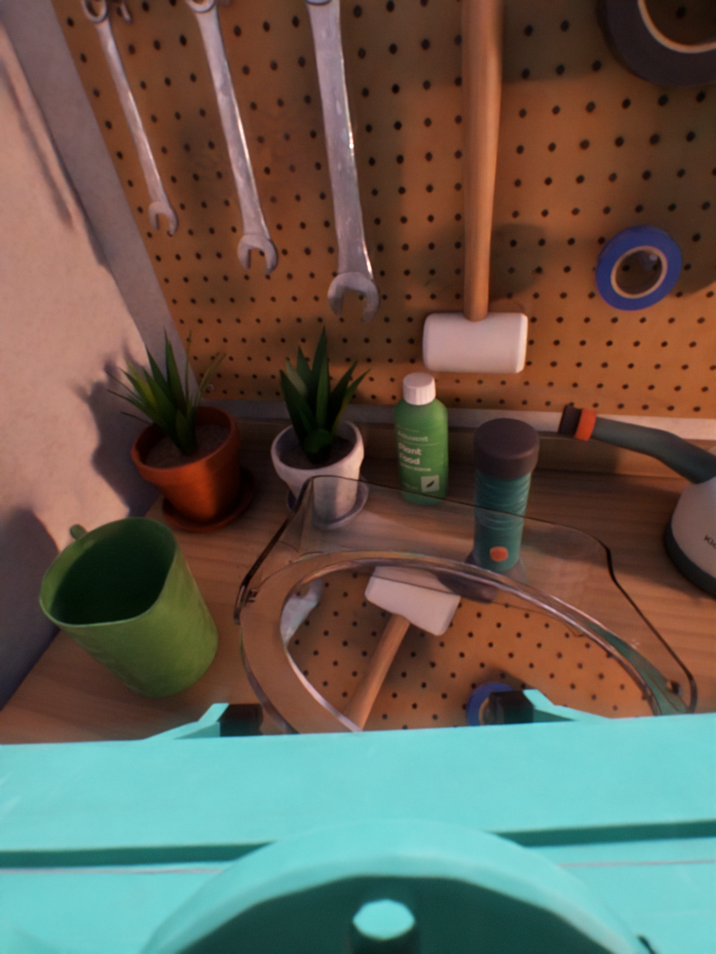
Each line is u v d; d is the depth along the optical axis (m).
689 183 0.394
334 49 0.355
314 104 0.418
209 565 0.576
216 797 0.080
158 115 0.451
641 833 0.068
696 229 0.414
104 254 0.585
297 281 0.530
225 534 0.610
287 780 0.085
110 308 0.601
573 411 0.462
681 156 0.384
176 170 0.481
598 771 0.083
